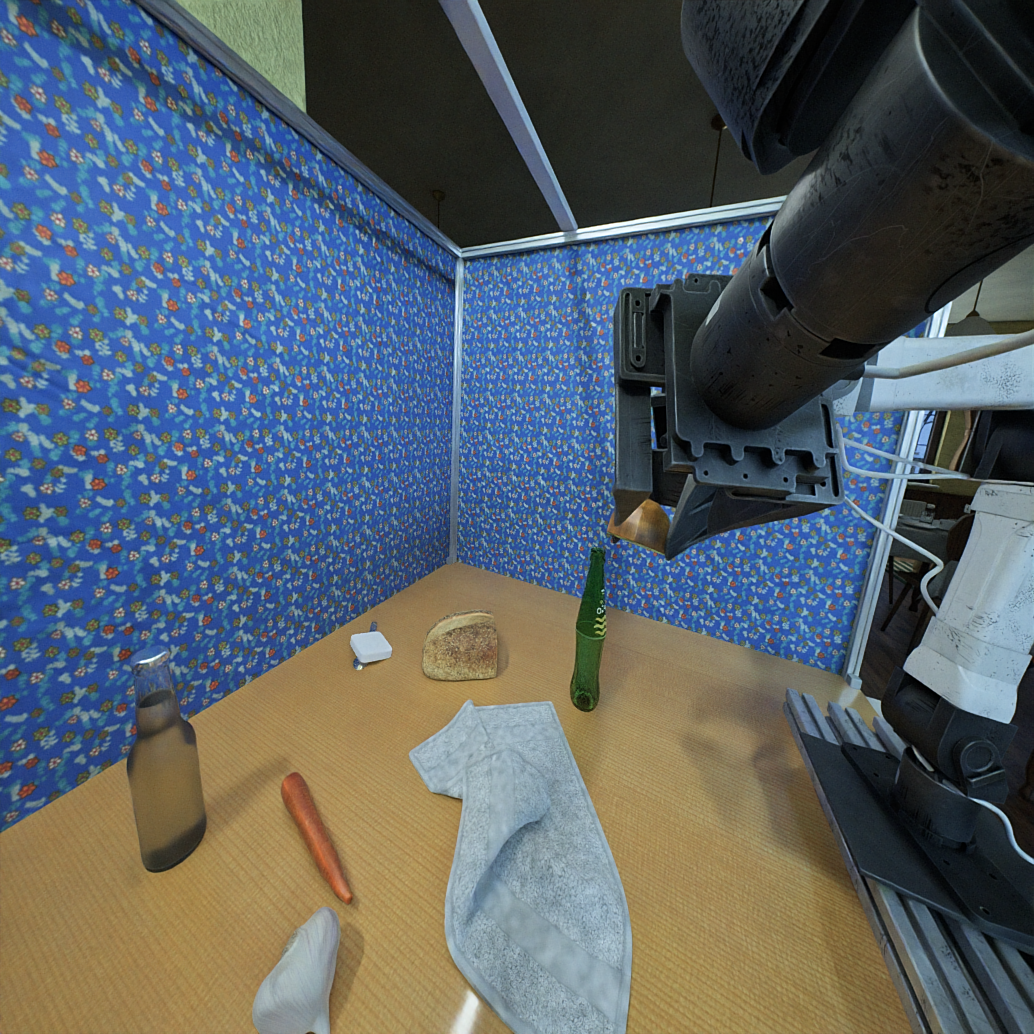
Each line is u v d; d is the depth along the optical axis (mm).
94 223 409
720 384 161
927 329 647
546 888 375
